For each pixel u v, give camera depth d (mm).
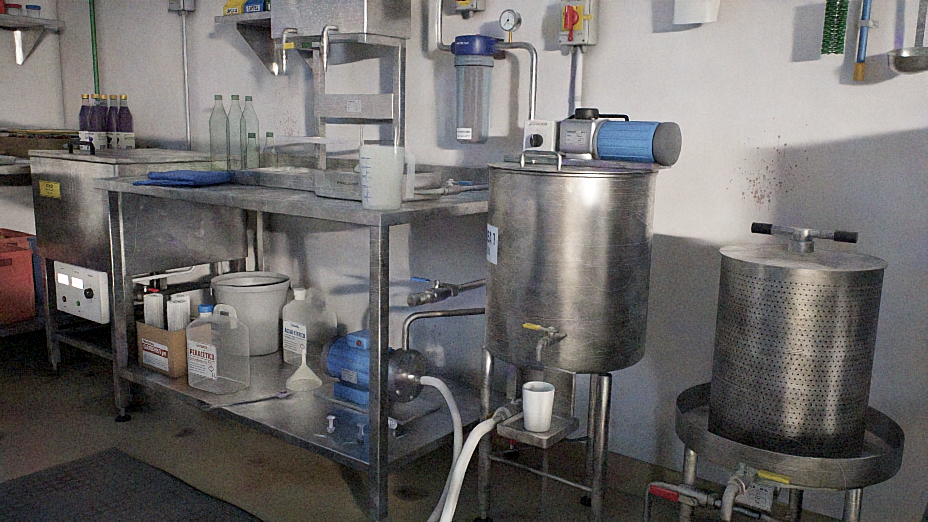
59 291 3077
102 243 2837
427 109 2642
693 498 1646
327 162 2944
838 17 1781
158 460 2470
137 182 2435
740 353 1557
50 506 2162
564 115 2331
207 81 3345
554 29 2314
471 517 2159
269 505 2201
